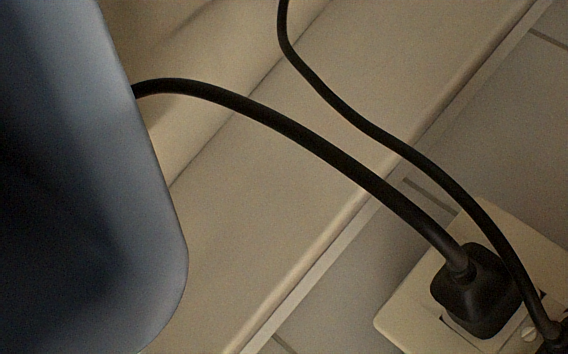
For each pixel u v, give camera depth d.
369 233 0.480
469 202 0.340
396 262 0.466
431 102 0.486
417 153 0.366
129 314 0.361
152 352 0.488
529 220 0.447
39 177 0.386
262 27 0.523
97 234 0.368
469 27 0.497
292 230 0.486
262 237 0.492
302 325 0.472
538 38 0.490
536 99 0.474
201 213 0.515
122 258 0.361
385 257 0.470
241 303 0.479
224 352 0.471
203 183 0.524
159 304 0.361
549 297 0.389
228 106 0.400
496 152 0.470
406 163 0.486
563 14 0.490
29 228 0.387
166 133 0.514
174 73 0.497
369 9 0.531
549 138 0.462
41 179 0.385
